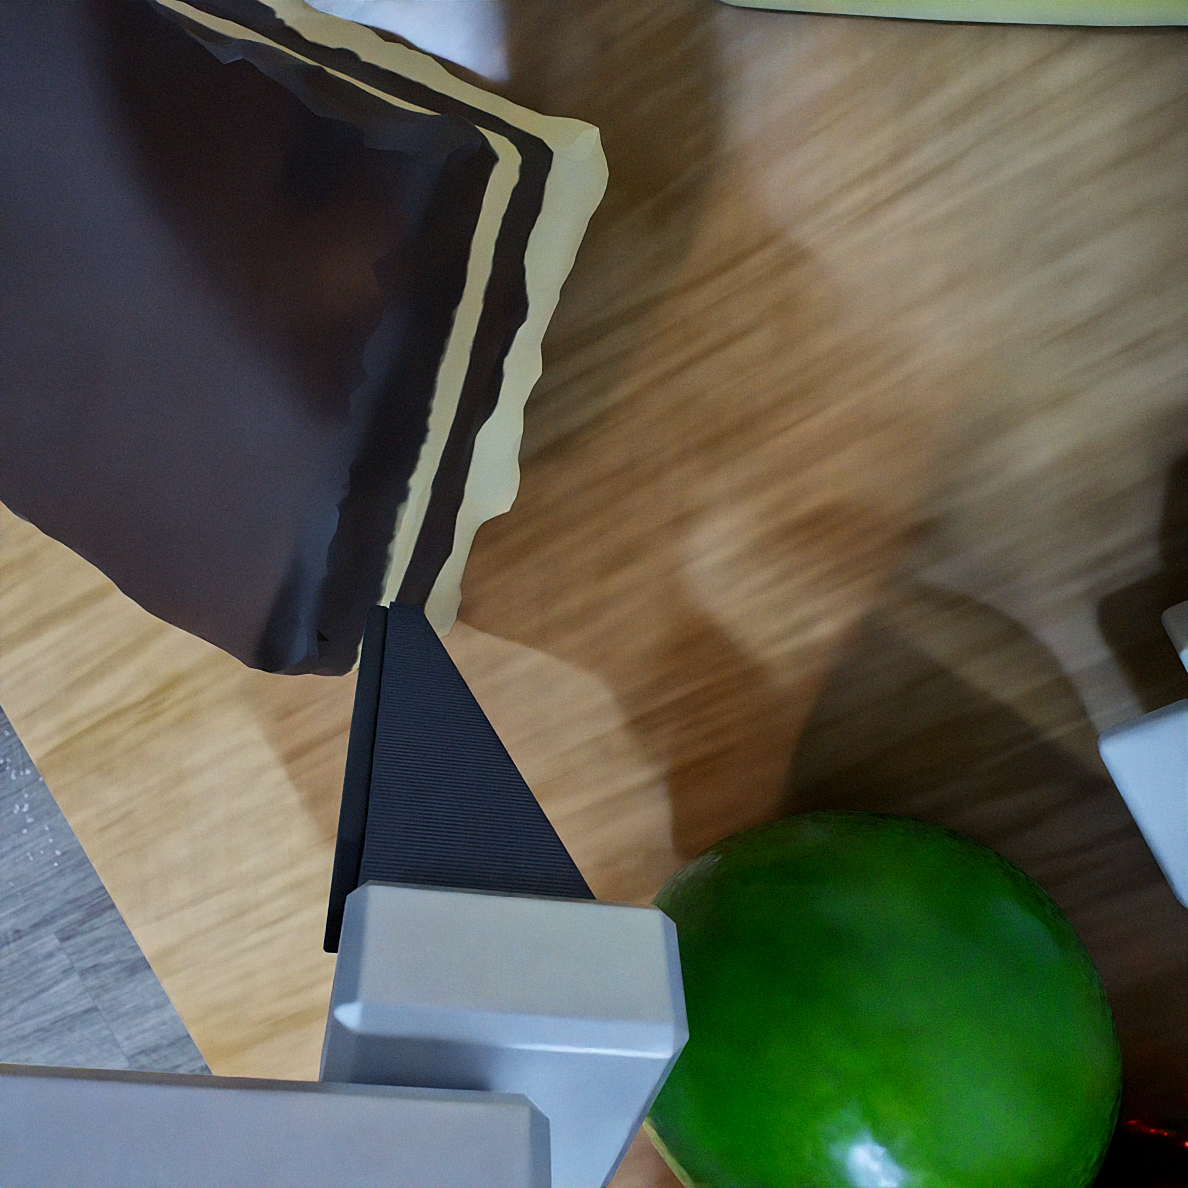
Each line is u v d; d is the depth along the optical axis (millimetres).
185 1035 1241
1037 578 163
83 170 133
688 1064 140
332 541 135
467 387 143
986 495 163
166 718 215
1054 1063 131
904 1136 128
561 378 178
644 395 175
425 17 173
